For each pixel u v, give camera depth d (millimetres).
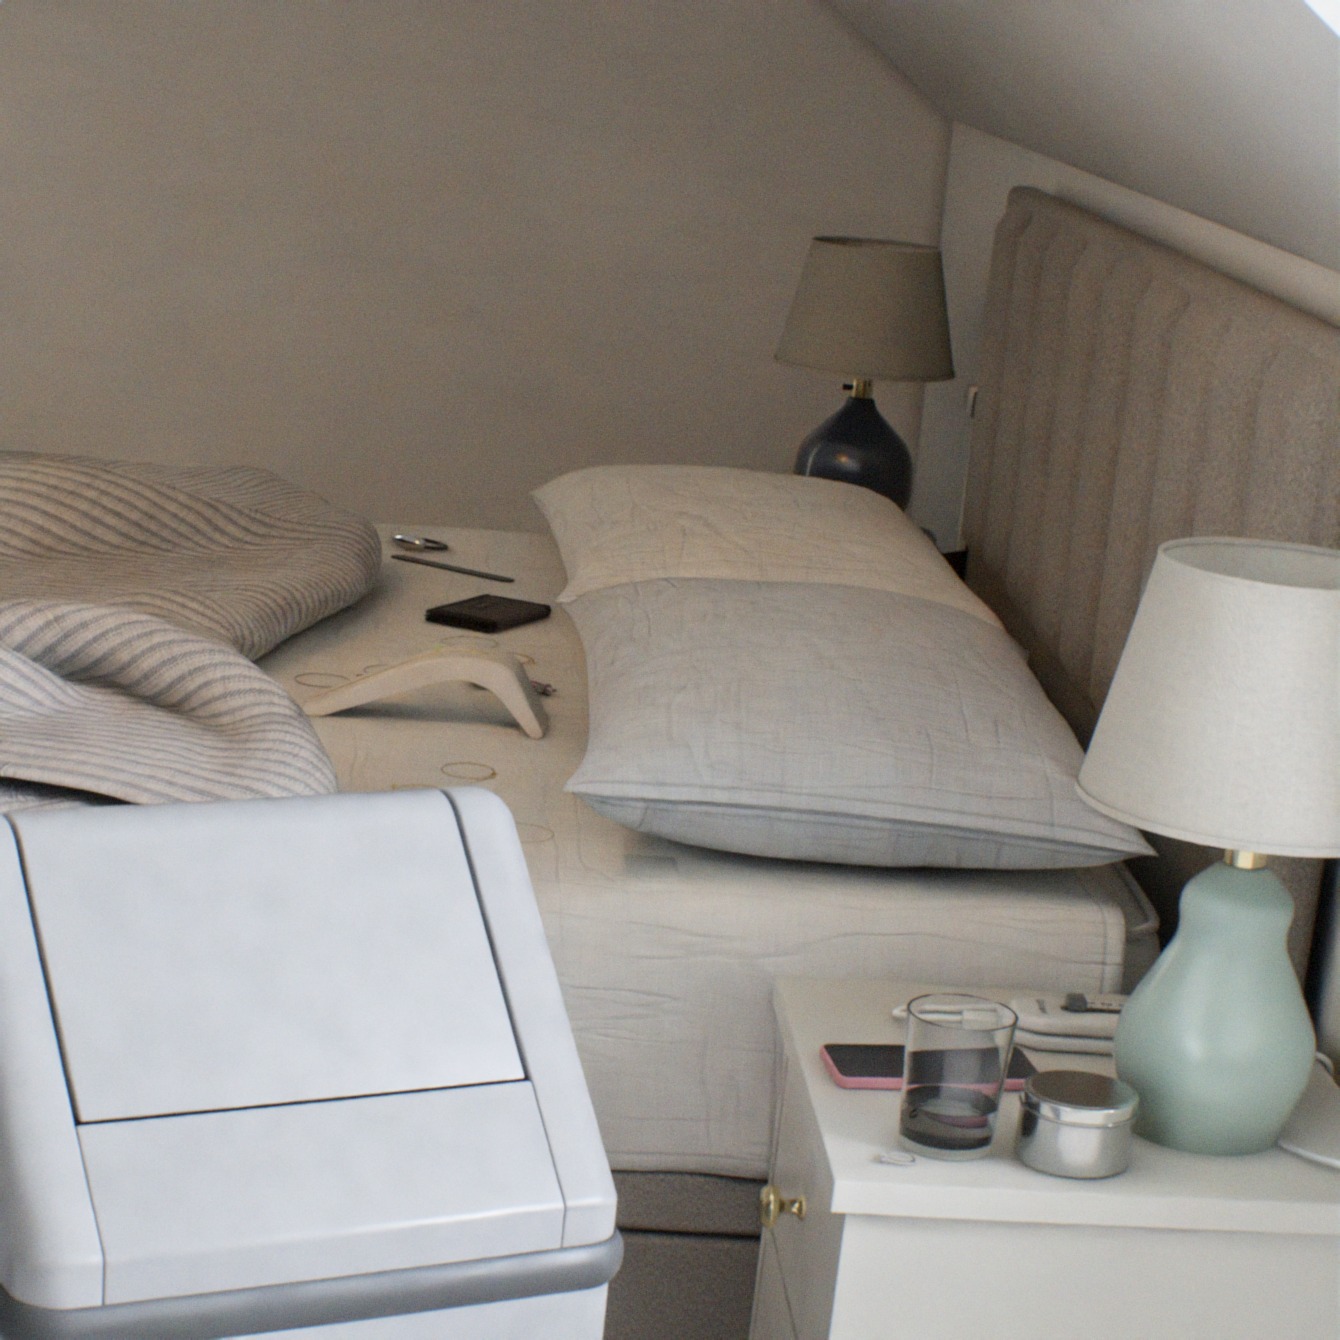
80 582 3139
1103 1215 2023
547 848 2572
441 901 1780
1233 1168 2078
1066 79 3010
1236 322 2662
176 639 2653
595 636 2921
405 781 2739
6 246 4721
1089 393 3221
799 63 4672
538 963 1786
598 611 2990
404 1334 1690
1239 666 1985
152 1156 1634
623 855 2563
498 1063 1743
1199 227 3083
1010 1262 2043
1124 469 2969
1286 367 2459
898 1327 2053
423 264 4738
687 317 4764
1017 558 3482
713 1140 2506
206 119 4680
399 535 3756
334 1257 1657
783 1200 2238
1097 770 2068
